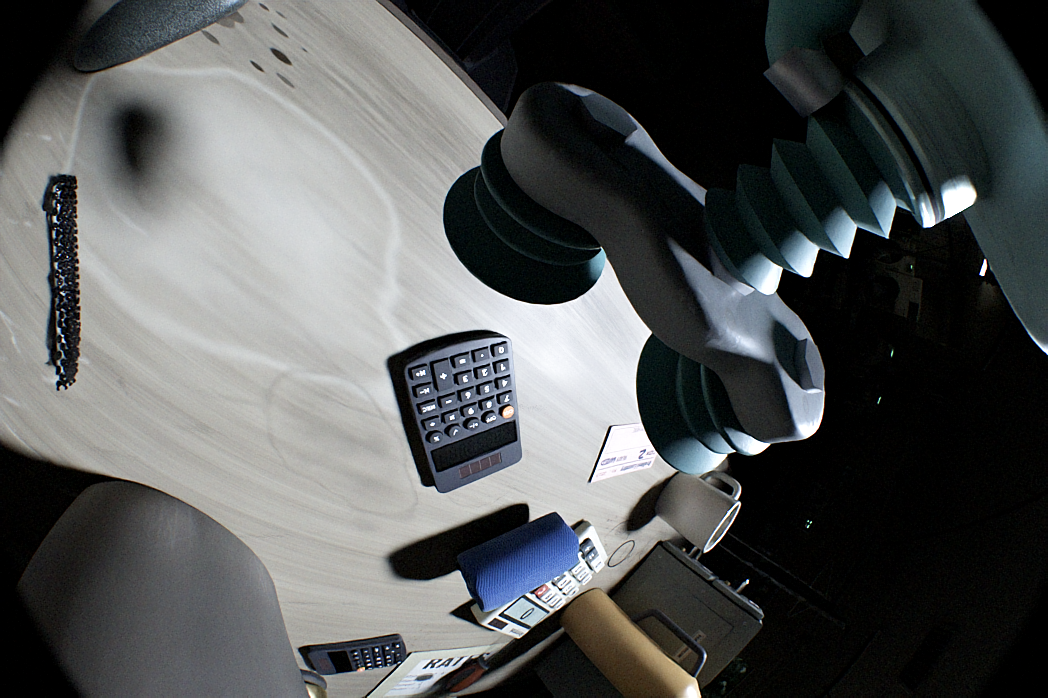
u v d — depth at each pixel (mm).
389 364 161
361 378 155
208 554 98
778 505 4732
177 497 106
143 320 84
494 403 192
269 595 125
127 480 84
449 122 136
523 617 282
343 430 157
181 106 63
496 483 228
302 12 75
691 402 52
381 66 108
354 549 180
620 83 1164
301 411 142
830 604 848
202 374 108
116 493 72
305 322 132
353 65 102
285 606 159
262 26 68
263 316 120
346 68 101
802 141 2522
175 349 97
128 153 54
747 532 2396
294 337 131
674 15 1005
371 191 130
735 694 3055
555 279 54
